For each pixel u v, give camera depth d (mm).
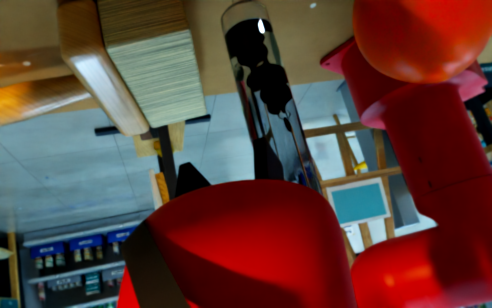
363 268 395
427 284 355
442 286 348
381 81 381
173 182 1413
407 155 384
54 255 4342
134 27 265
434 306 361
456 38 232
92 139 2329
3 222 3489
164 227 112
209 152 3031
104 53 264
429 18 228
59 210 3546
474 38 234
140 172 3091
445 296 349
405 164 389
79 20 262
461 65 248
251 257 96
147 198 3878
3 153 2218
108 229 4150
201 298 92
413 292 363
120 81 300
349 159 1902
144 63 287
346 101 2420
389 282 376
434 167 361
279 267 94
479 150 361
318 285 94
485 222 333
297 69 445
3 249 3568
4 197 2893
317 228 105
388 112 402
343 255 107
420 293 360
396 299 373
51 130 2105
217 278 94
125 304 107
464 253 337
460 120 367
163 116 374
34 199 3098
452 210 348
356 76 410
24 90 311
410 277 365
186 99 355
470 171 349
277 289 91
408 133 381
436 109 370
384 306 370
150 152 2159
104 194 3413
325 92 2483
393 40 244
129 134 383
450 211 349
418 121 375
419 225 5476
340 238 110
